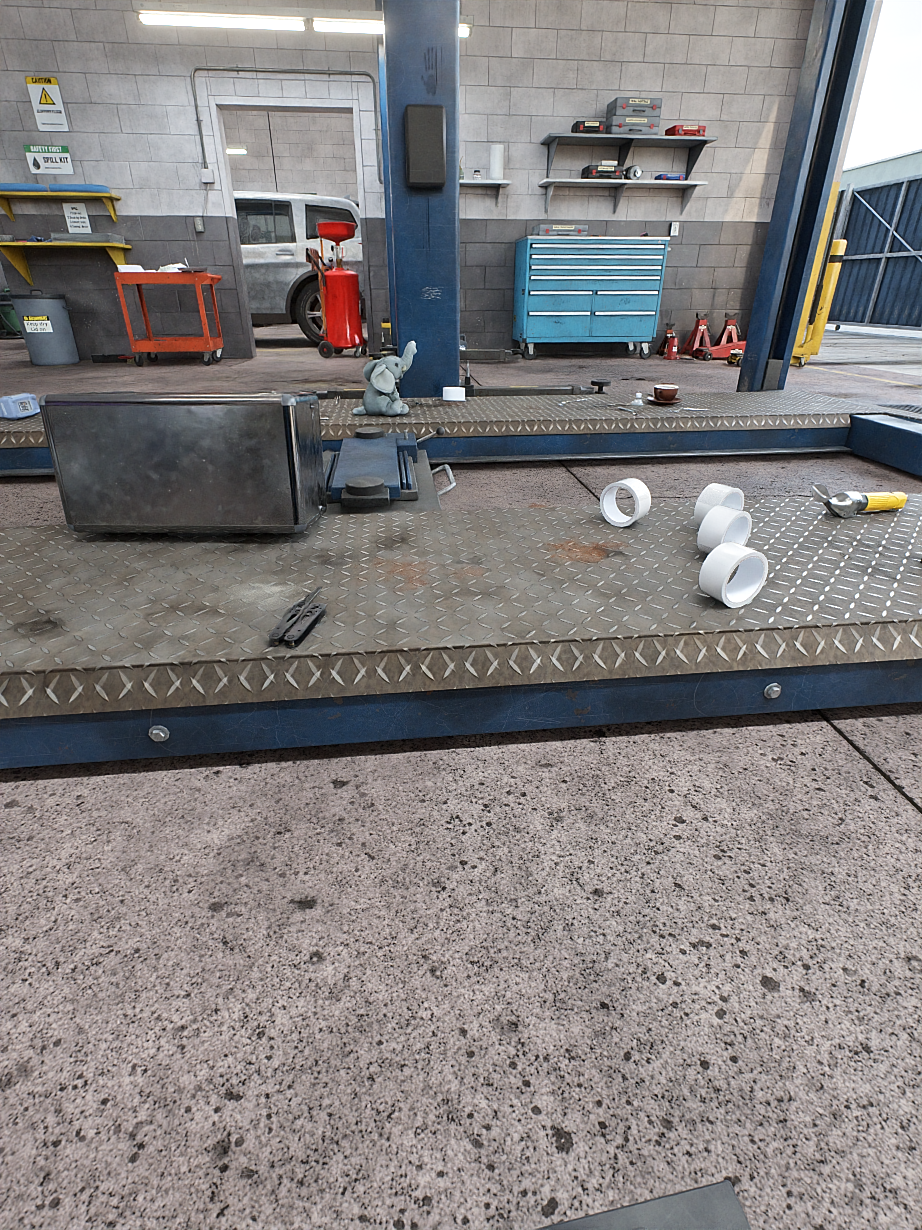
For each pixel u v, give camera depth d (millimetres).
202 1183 476
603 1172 482
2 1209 462
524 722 907
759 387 3140
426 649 864
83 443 1134
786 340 3115
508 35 5264
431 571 1093
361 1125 509
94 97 5152
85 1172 482
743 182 5973
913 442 2213
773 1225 455
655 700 916
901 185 8951
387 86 2566
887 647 927
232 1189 473
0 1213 460
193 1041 566
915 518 1346
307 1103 523
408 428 2323
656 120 5405
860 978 617
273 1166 485
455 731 901
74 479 1158
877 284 9390
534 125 5578
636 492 1249
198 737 854
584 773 879
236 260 5796
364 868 735
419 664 861
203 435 1123
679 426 2425
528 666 874
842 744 934
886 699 968
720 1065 548
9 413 2334
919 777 872
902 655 927
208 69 5133
